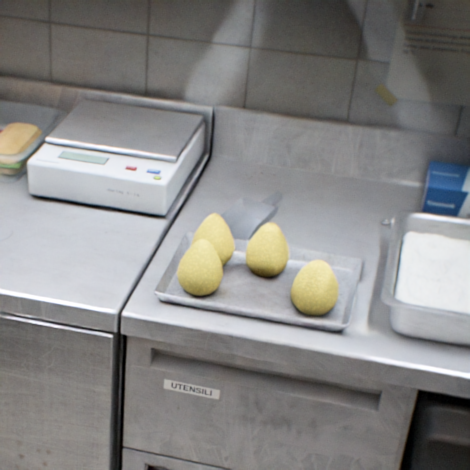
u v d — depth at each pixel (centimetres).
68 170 175.8
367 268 164.5
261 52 190.5
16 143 189.7
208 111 196.0
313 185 191.1
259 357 147.4
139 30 194.6
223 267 162.7
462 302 150.0
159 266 162.3
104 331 153.1
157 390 158.4
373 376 143.9
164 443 163.9
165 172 175.6
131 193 174.8
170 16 191.5
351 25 183.6
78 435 164.9
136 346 154.9
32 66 204.6
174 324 148.4
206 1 188.2
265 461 160.2
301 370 149.0
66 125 188.6
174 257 161.5
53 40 200.4
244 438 158.9
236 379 154.2
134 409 161.8
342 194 188.2
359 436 152.6
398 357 142.8
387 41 183.5
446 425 184.2
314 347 144.3
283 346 145.2
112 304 151.8
